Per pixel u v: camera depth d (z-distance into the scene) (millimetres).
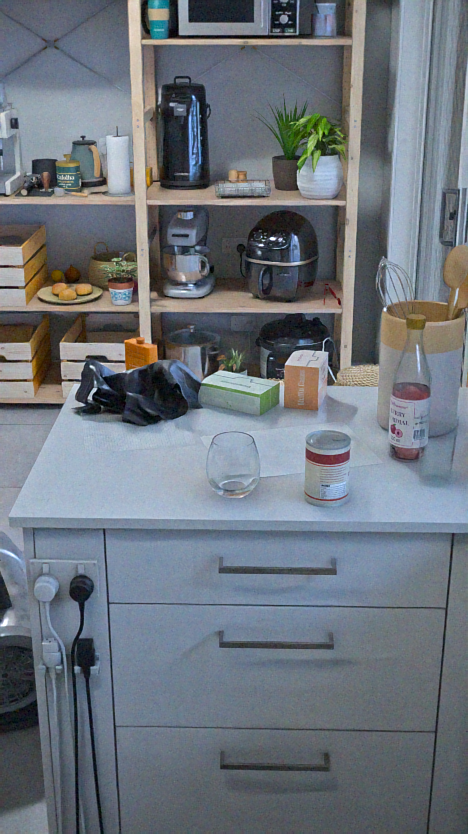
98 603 1805
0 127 4156
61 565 1769
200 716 1886
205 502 1772
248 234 4753
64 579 1779
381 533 1738
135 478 1860
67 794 1961
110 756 1925
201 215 4495
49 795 1966
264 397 2134
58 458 1941
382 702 1863
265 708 1875
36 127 4606
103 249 4799
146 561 1771
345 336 4381
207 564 1770
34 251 4516
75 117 4585
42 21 4442
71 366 4489
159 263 4767
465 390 2272
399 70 4036
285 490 1815
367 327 4899
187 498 1786
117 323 4879
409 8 3952
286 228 4320
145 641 1830
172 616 1810
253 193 4227
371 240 4747
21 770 2442
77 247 4799
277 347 4436
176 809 1967
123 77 4517
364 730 1891
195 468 1899
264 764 1879
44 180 4310
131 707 1883
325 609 1796
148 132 4552
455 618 1794
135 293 4568
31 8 4424
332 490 1743
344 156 4131
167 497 1790
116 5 4410
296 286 4374
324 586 1779
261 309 4350
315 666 1839
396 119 4104
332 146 4105
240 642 1783
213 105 4549
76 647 1839
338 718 1879
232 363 4471
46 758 1934
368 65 4469
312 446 1726
